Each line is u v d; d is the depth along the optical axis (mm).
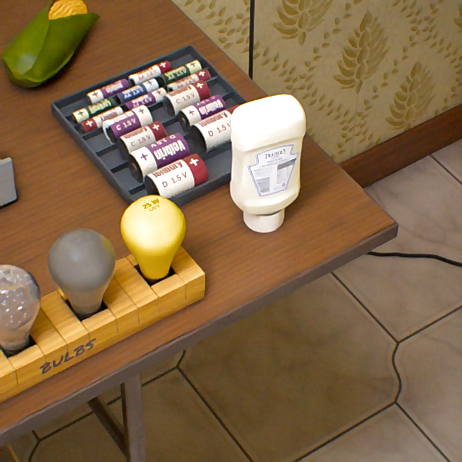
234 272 1277
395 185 2434
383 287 2265
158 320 1231
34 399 1171
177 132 1406
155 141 1352
